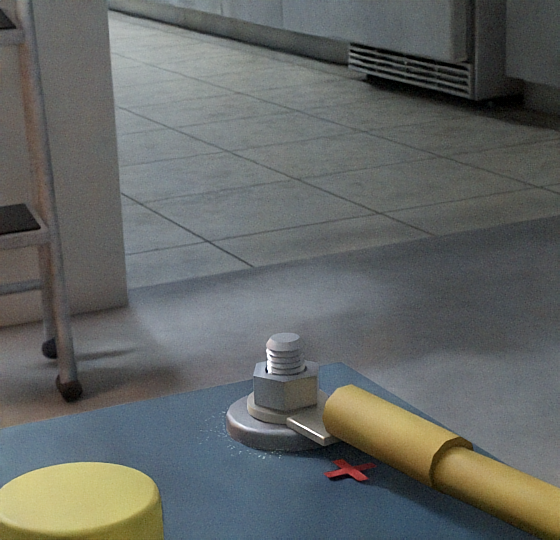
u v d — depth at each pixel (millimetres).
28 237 1758
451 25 3391
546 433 1647
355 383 334
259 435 301
